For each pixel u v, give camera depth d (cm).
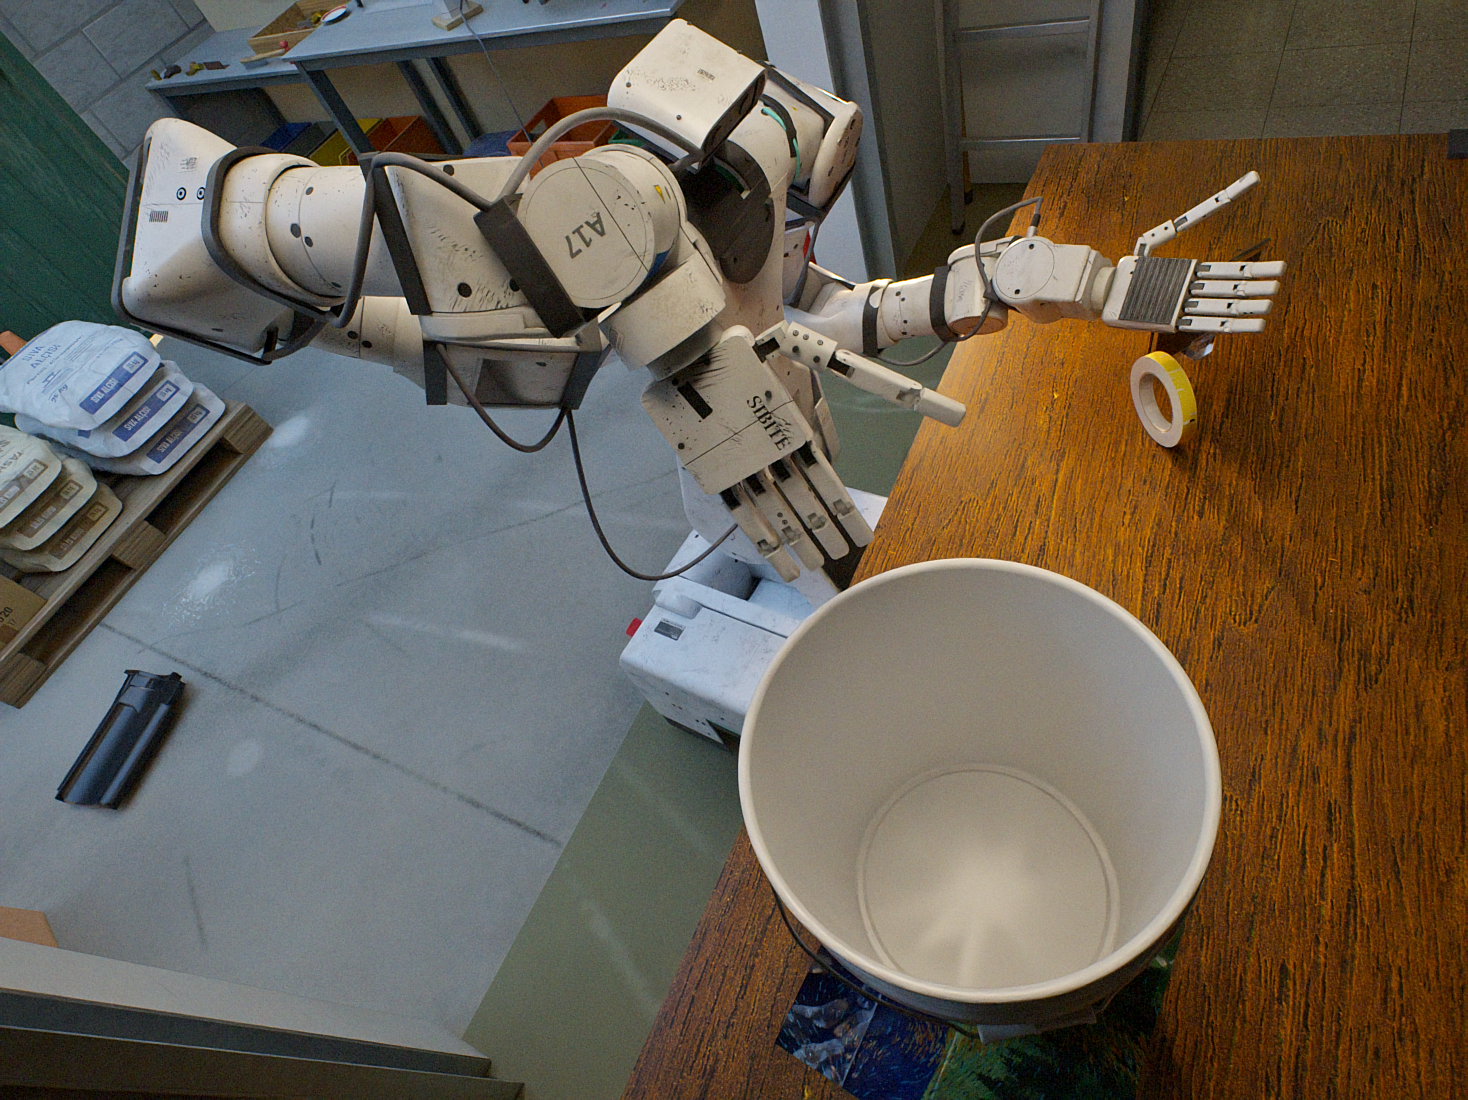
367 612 232.0
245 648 237.7
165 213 50.8
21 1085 75.3
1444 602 84.9
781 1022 79.8
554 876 170.7
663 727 183.7
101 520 266.4
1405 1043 66.3
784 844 60.0
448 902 174.0
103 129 334.5
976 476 111.0
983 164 261.0
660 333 46.1
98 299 348.5
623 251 43.9
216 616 249.7
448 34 236.6
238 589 254.2
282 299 52.2
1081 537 101.2
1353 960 70.2
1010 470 110.0
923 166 248.6
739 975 83.3
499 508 241.6
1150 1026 71.5
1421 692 80.6
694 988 83.8
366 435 282.7
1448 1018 66.4
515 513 238.4
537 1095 147.5
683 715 162.9
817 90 92.7
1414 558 88.3
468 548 235.5
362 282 46.5
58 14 314.8
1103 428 109.7
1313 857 75.3
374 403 292.8
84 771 222.5
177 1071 88.6
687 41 71.8
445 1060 141.1
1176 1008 71.8
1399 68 241.0
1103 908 77.1
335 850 189.5
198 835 203.2
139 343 266.9
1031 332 123.5
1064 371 117.3
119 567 279.0
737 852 90.7
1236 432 103.5
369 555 245.9
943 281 105.3
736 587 165.6
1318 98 243.6
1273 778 80.0
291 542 260.2
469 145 320.2
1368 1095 65.2
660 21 205.8
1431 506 91.0
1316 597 88.8
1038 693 71.7
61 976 89.8
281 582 250.3
